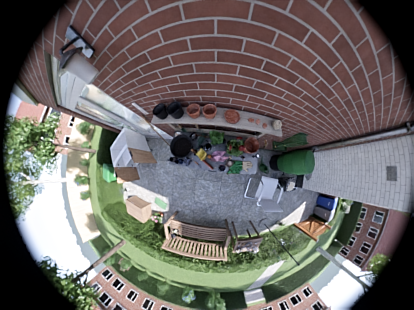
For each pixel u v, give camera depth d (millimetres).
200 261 788
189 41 146
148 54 159
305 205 1567
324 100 180
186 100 567
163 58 205
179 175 1909
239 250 918
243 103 534
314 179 1095
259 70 246
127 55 114
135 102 505
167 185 1879
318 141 683
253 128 590
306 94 236
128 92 361
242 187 1828
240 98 488
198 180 1883
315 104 252
